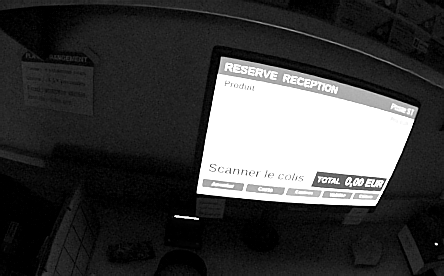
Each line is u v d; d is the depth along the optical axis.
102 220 0.639
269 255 0.655
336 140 0.448
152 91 0.572
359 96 0.415
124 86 0.561
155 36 0.509
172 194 0.589
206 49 0.530
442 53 0.331
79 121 0.599
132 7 0.472
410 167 0.729
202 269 0.551
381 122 0.439
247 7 0.250
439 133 0.664
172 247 0.625
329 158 0.464
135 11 0.477
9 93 0.540
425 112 0.622
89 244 0.477
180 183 0.678
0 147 0.607
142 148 0.647
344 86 0.406
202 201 0.483
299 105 0.417
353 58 0.544
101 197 0.697
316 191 0.494
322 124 0.433
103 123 0.606
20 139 0.615
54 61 0.510
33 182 0.463
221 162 0.453
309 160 0.462
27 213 0.510
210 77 0.392
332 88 0.407
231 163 0.455
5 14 0.307
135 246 0.577
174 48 0.525
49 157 0.638
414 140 0.672
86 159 0.659
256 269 0.612
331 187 0.493
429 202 0.803
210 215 0.503
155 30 0.502
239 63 0.383
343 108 0.423
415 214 0.689
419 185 0.780
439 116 0.630
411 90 0.585
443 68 0.345
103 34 0.496
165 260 0.546
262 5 0.249
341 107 0.422
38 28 0.437
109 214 0.662
